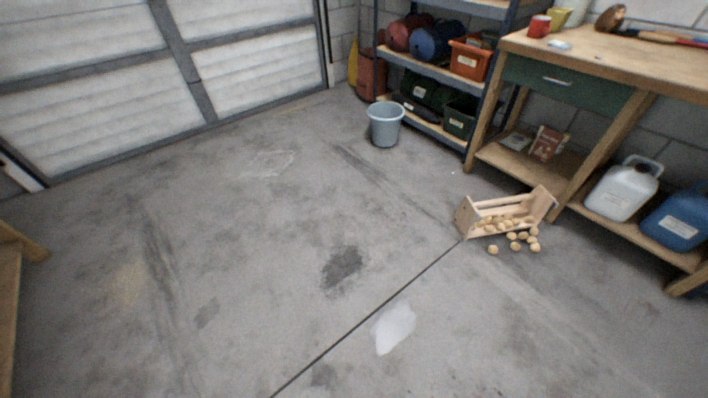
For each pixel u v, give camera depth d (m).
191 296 1.372
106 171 2.072
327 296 1.354
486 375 1.110
